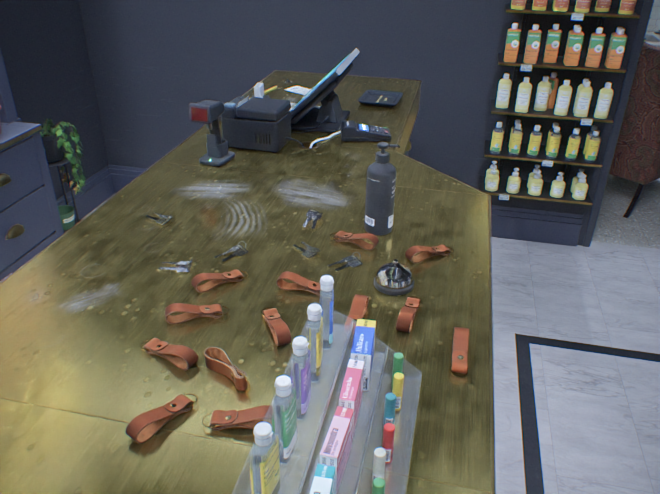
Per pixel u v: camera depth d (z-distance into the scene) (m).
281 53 3.490
